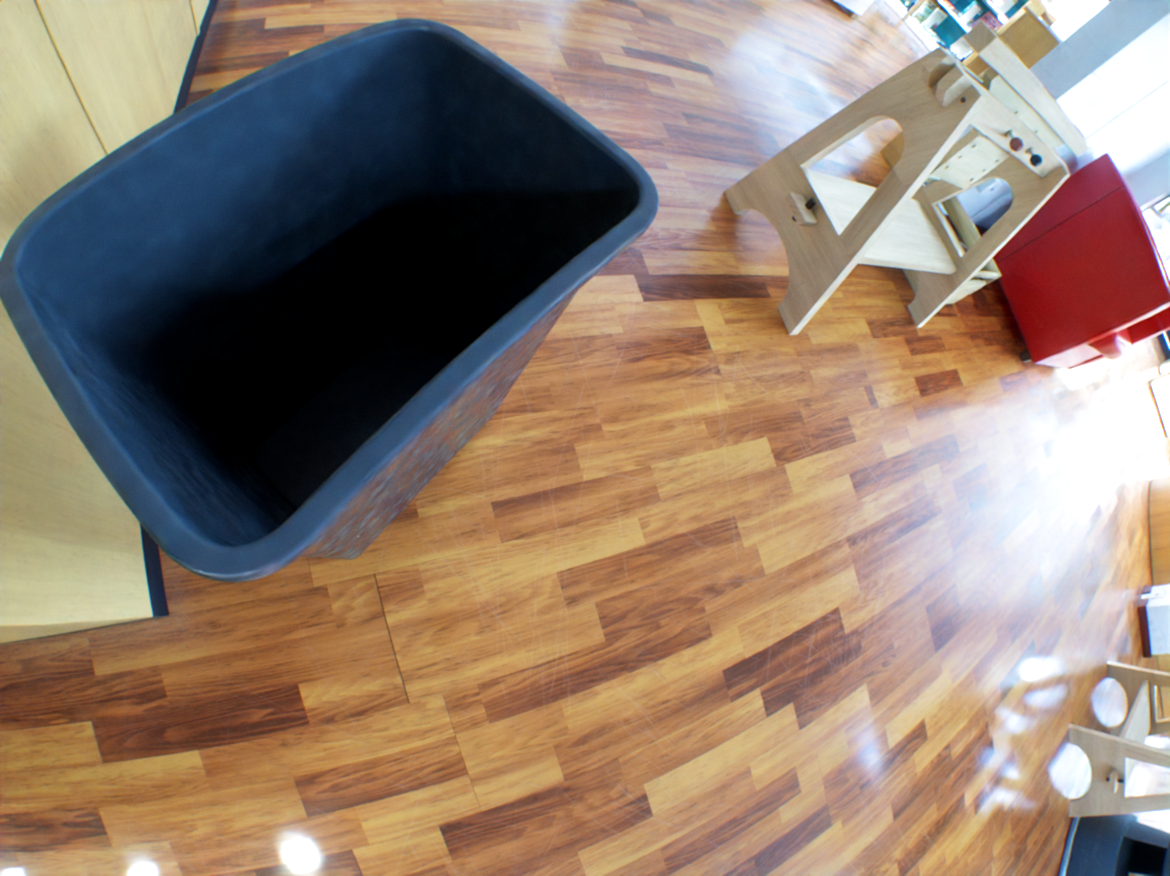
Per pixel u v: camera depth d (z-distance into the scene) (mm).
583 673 709
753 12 1744
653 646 758
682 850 669
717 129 1242
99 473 399
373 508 410
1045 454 1512
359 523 403
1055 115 619
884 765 849
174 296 328
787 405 1004
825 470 994
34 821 343
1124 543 1802
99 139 384
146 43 460
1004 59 489
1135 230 1060
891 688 907
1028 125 671
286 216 384
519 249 476
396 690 613
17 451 264
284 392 602
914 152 677
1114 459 2007
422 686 627
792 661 838
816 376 1065
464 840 576
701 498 864
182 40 600
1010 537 1243
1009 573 1195
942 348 1350
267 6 856
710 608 811
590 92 1103
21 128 236
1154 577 1974
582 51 1158
